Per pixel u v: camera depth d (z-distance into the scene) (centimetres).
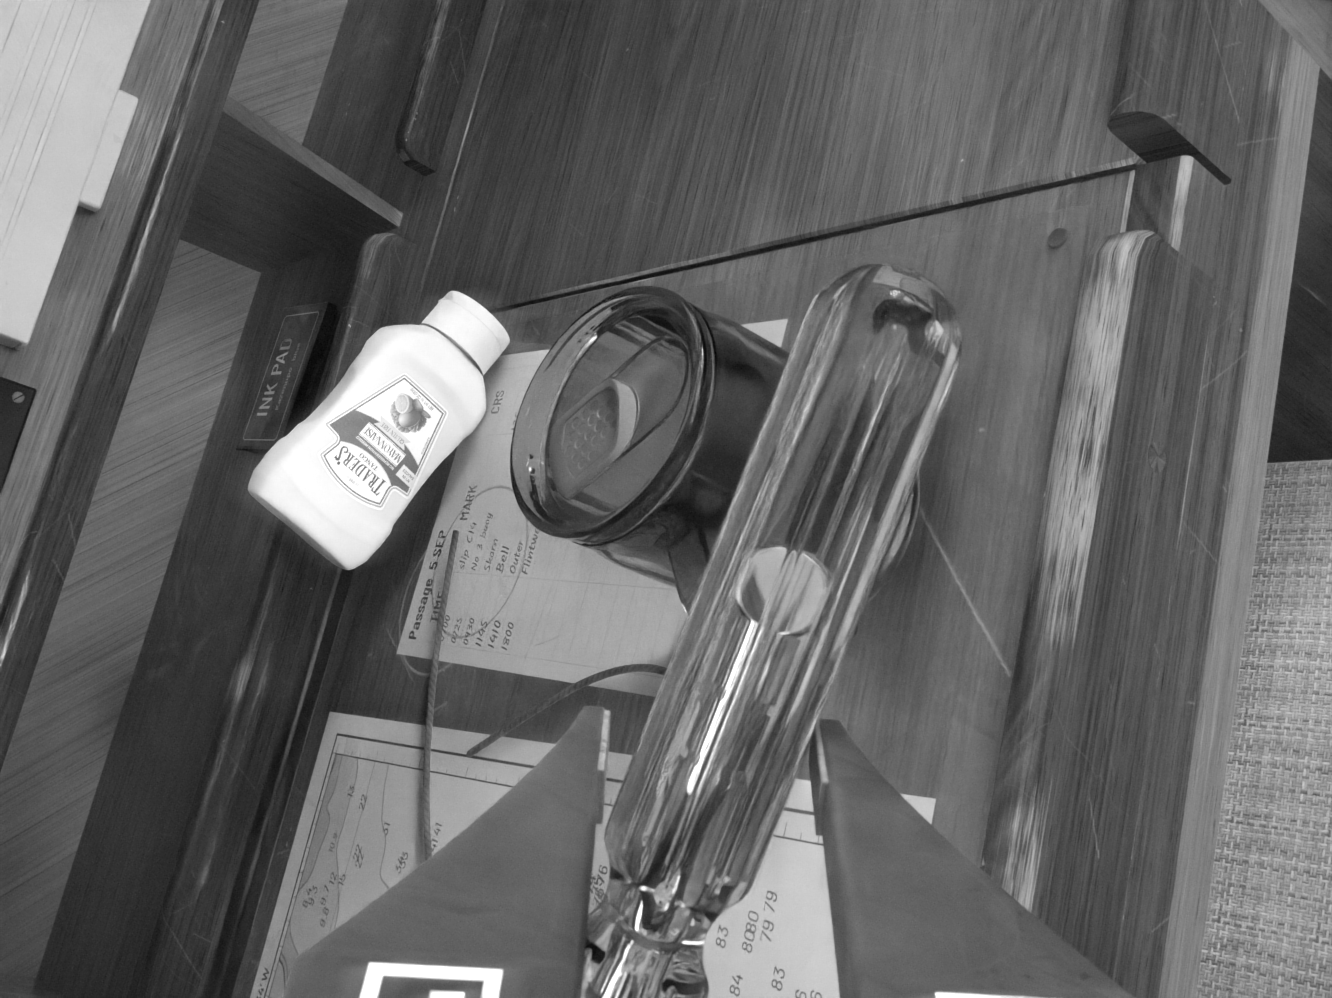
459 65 94.2
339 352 88.0
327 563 86.1
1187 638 52.2
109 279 73.1
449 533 77.0
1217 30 51.4
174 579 102.1
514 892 21.6
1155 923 50.2
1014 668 45.3
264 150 87.3
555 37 86.9
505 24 92.5
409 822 70.9
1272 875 74.8
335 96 110.1
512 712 67.7
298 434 73.0
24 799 97.5
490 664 70.3
